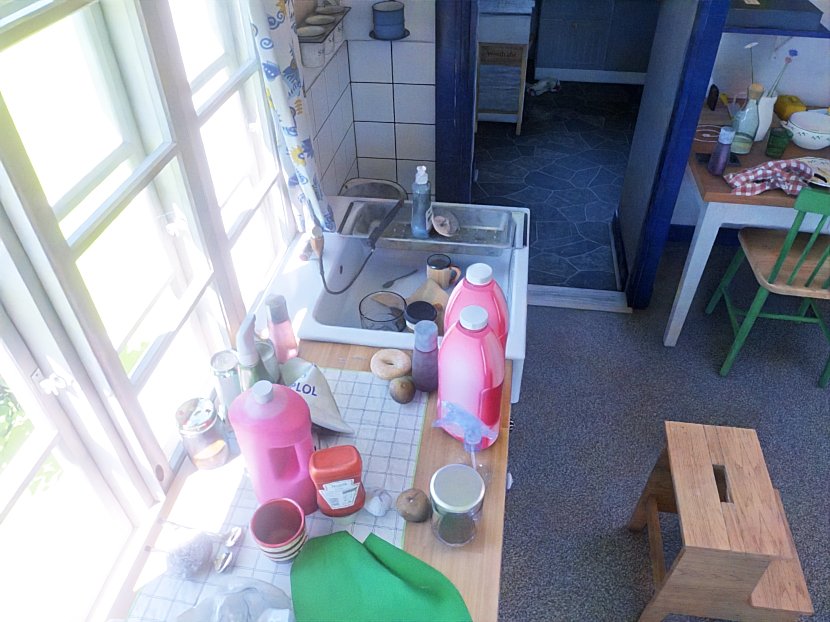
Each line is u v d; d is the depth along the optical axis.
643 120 2.734
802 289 2.135
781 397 2.351
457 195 2.536
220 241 1.290
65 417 0.978
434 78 2.243
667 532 1.948
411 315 1.565
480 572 1.013
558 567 1.873
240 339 1.037
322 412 1.187
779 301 2.774
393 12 2.014
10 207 0.745
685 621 1.737
